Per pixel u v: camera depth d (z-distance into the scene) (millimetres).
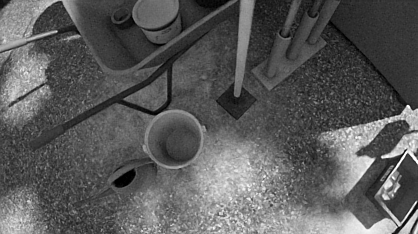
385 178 987
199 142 1157
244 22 587
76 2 898
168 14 869
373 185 1067
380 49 1094
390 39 995
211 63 1337
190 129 1221
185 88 1308
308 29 979
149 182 1121
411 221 979
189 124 1154
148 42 1012
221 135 1224
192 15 1033
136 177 1007
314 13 893
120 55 896
